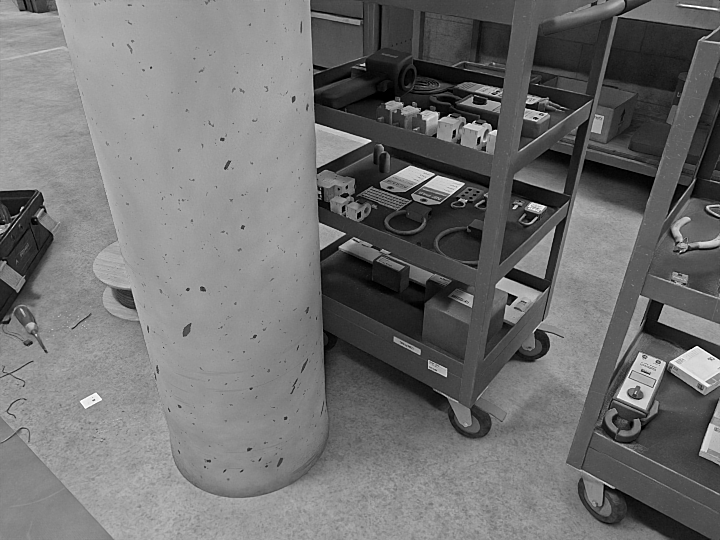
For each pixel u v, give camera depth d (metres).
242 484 1.178
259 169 0.832
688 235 1.010
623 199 2.283
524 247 1.139
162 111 0.750
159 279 0.914
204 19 0.698
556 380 1.477
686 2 1.874
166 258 0.884
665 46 2.473
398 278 1.417
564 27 0.815
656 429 1.095
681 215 1.068
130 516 1.161
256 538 1.125
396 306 1.393
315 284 1.058
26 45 4.109
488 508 1.182
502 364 1.315
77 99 3.186
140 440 1.313
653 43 2.496
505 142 0.903
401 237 1.208
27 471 1.240
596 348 1.577
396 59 1.204
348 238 1.615
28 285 1.789
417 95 1.268
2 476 1.229
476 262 1.119
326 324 1.414
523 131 1.075
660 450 1.056
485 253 1.021
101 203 2.221
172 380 1.053
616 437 1.059
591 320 1.674
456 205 1.324
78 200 2.239
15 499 1.185
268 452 1.148
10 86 3.361
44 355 1.536
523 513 1.173
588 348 1.576
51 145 2.669
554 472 1.253
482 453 1.292
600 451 1.056
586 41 2.657
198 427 1.099
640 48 2.535
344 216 1.278
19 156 2.567
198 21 0.697
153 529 1.139
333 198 1.278
